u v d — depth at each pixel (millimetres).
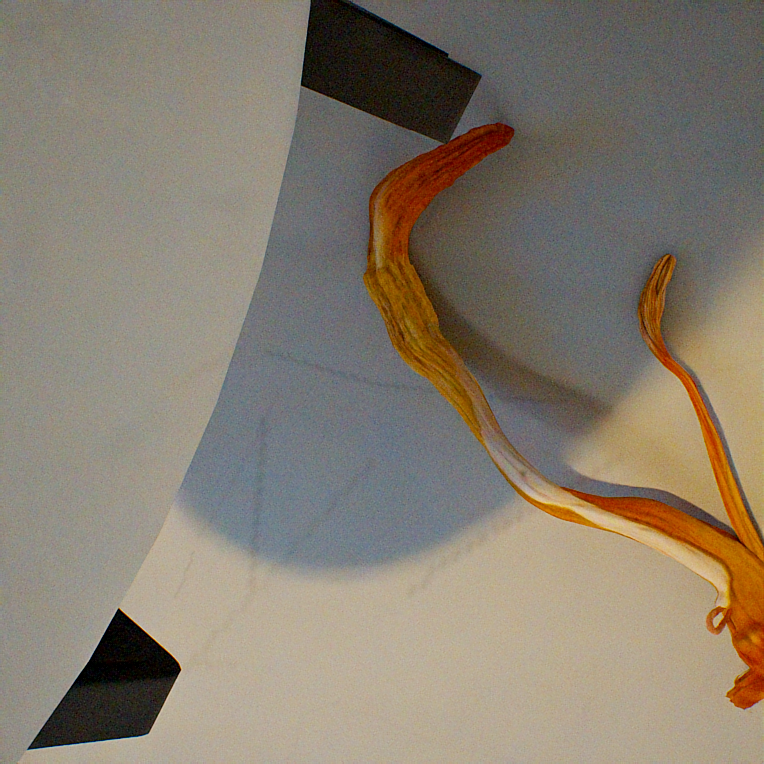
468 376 140
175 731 153
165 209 55
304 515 149
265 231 63
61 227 51
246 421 151
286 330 150
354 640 147
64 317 53
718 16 138
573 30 141
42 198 50
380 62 83
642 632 139
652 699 139
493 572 143
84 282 53
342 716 148
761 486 136
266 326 150
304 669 149
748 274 137
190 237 57
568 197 141
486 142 139
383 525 147
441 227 145
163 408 59
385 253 143
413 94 86
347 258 148
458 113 90
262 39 59
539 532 142
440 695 145
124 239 54
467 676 144
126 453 59
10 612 57
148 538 64
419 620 145
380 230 142
